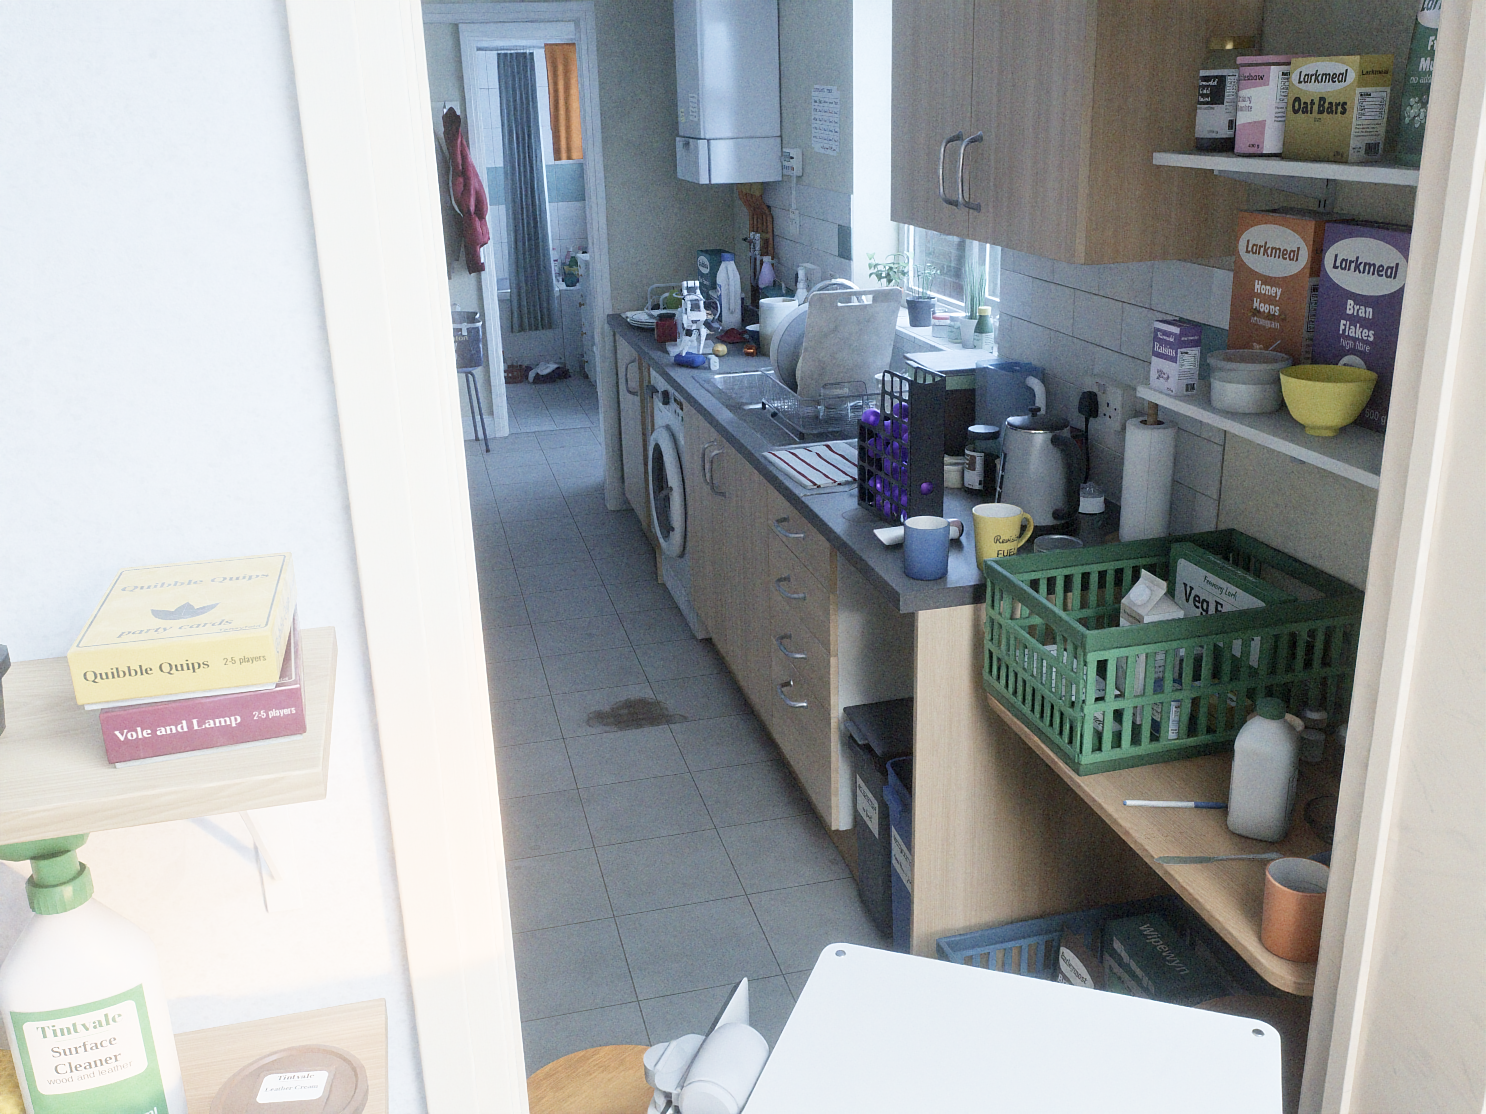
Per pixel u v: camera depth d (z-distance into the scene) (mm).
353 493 812
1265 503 2302
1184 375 2129
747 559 3569
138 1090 789
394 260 783
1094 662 1964
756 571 3484
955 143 2635
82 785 658
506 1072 974
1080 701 1992
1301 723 1974
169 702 670
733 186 5644
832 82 4269
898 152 2934
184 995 905
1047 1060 1255
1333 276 1947
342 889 910
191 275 769
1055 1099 1207
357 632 857
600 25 5330
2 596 798
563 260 9351
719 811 3438
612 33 5350
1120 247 2231
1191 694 2027
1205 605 2237
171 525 809
